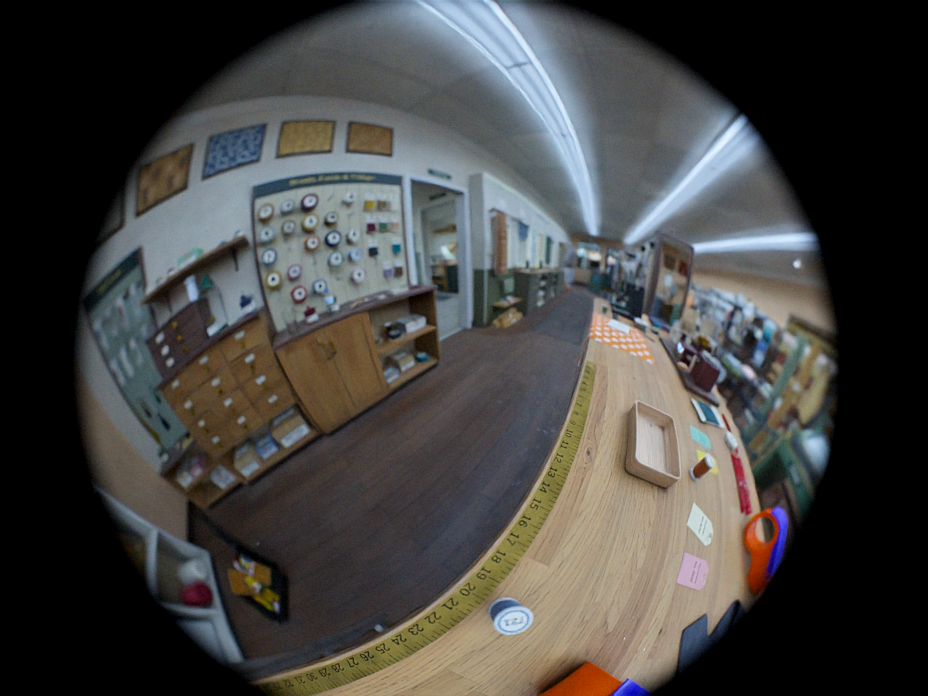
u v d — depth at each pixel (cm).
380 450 117.0
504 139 111.3
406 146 91.3
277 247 69.1
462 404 154.3
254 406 69.7
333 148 52.3
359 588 36.7
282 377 84.3
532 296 317.5
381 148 78.0
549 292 409.4
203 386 36.2
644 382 31.8
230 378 53.3
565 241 640.7
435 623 5.1
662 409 23.7
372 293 146.4
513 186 236.9
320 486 86.7
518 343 241.2
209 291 33.5
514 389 166.6
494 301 279.6
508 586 8.7
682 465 12.3
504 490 91.8
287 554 37.5
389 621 22.4
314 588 26.2
